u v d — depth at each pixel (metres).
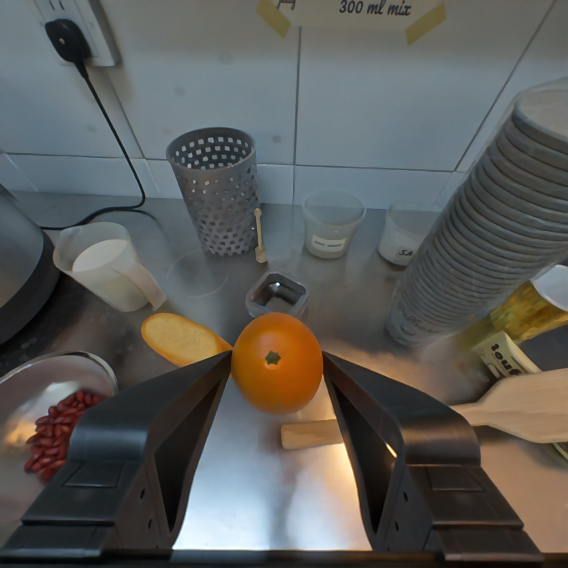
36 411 0.306
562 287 0.343
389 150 0.455
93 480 0.058
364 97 0.393
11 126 0.477
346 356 0.361
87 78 0.366
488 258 0.204
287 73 0.377
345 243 0.437
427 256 0.259
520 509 0.265
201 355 0.342
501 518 0.053
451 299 0.252
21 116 0.461
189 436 0.099
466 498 0.056
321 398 0.329
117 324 0.392
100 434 0.063
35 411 0.305
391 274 0.445
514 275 0.206
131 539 0.058
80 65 0.352
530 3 0.303
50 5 0.318
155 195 0.579
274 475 0.283
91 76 0.402
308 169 0.498
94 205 0.561
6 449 0.279
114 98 0.424
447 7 0.311
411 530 0.060
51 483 0.057
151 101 0.423
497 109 0.392
